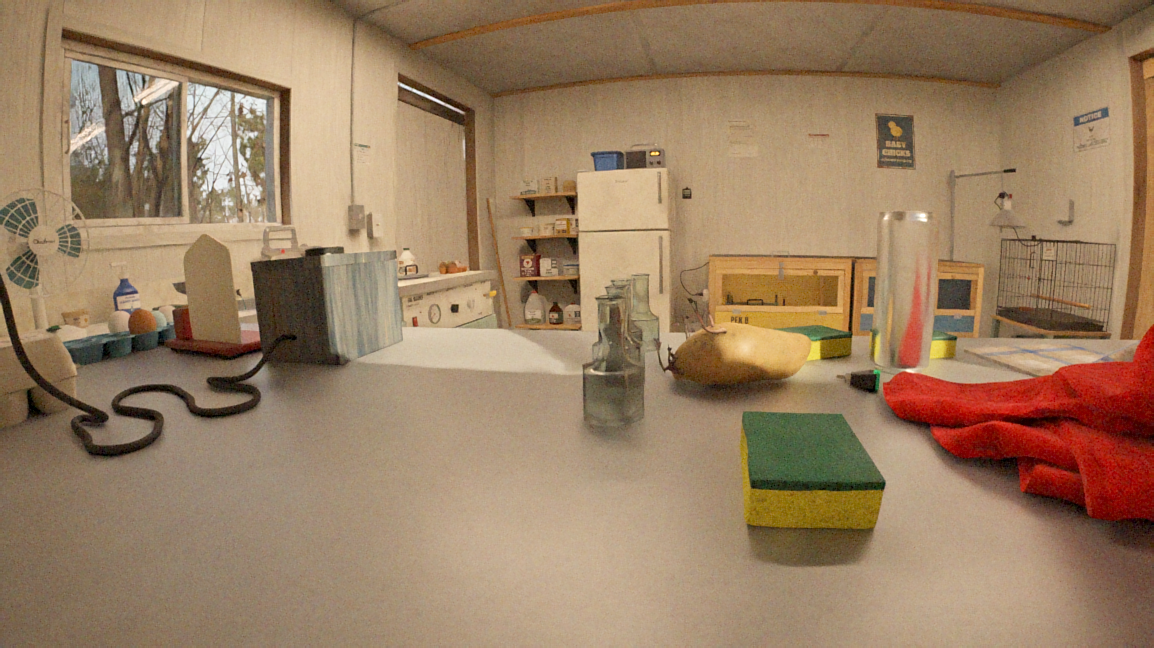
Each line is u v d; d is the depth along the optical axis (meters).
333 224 1.894
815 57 2.524
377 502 0.200
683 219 3.230
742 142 3.031
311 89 1.664
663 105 3.111
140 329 0.533
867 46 2.252
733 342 0.343
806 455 0.189
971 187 2.670
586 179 2.705
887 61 2.421
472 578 0.152
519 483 0.223
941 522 0.160
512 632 0.126
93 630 0.093
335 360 0.456
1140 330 1.484
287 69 1.519
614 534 0.179
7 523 0.129
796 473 0.175
